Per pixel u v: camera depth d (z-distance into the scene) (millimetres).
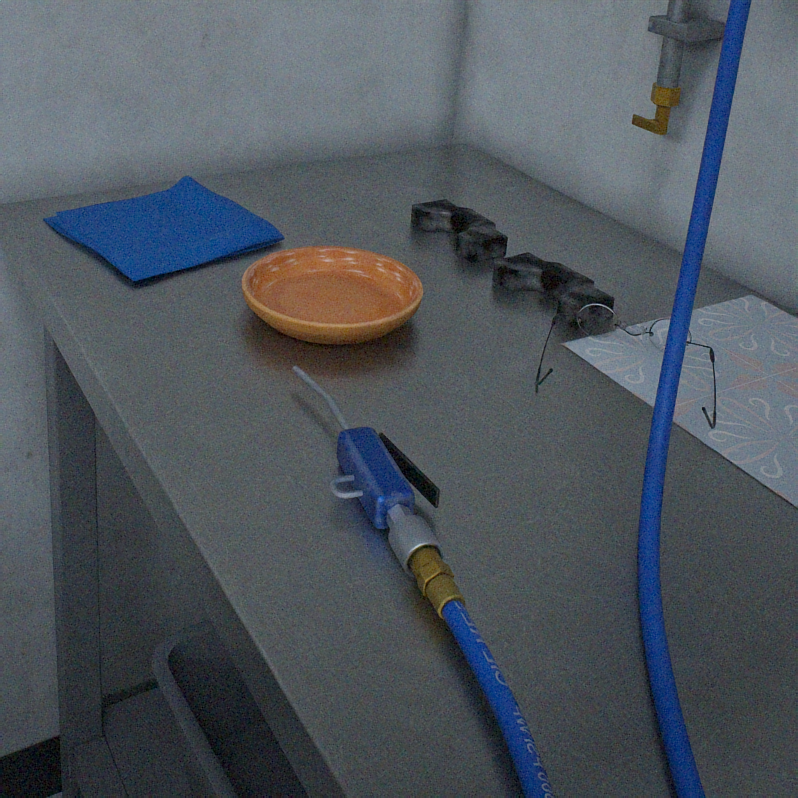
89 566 1227
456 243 1078
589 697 531
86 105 1167
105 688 1429
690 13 1043
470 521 658
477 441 742
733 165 1016
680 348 697
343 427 725
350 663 545
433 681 536
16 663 1345
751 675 550
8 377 1220
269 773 1268
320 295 926
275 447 723
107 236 1028
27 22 1108
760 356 878
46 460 1277
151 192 1173
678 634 576
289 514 656
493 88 1342
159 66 1195
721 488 704
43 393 1248
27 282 1001
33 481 1277
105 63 1163
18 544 1294
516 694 531
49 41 1125
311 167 1279
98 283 950
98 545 1352
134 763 1277
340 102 1329
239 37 1233
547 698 530
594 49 1170
